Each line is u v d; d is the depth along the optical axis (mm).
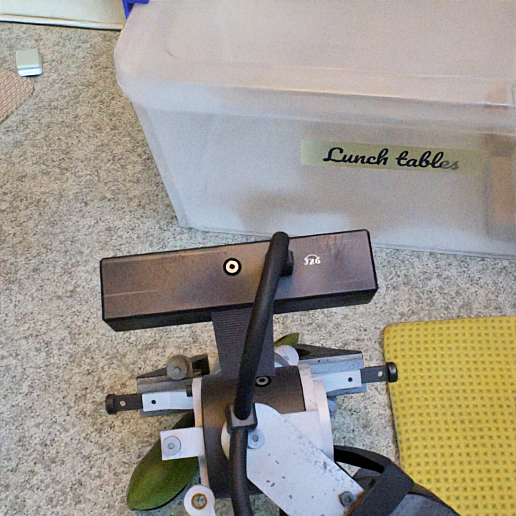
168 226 632
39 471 495
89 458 500
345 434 504
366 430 505
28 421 519
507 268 590
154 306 312
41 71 769
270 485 289
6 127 723
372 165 514
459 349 530
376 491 280
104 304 313
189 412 441
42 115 732
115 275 316
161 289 314
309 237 320
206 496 298
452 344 533
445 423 494
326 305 329
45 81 767
